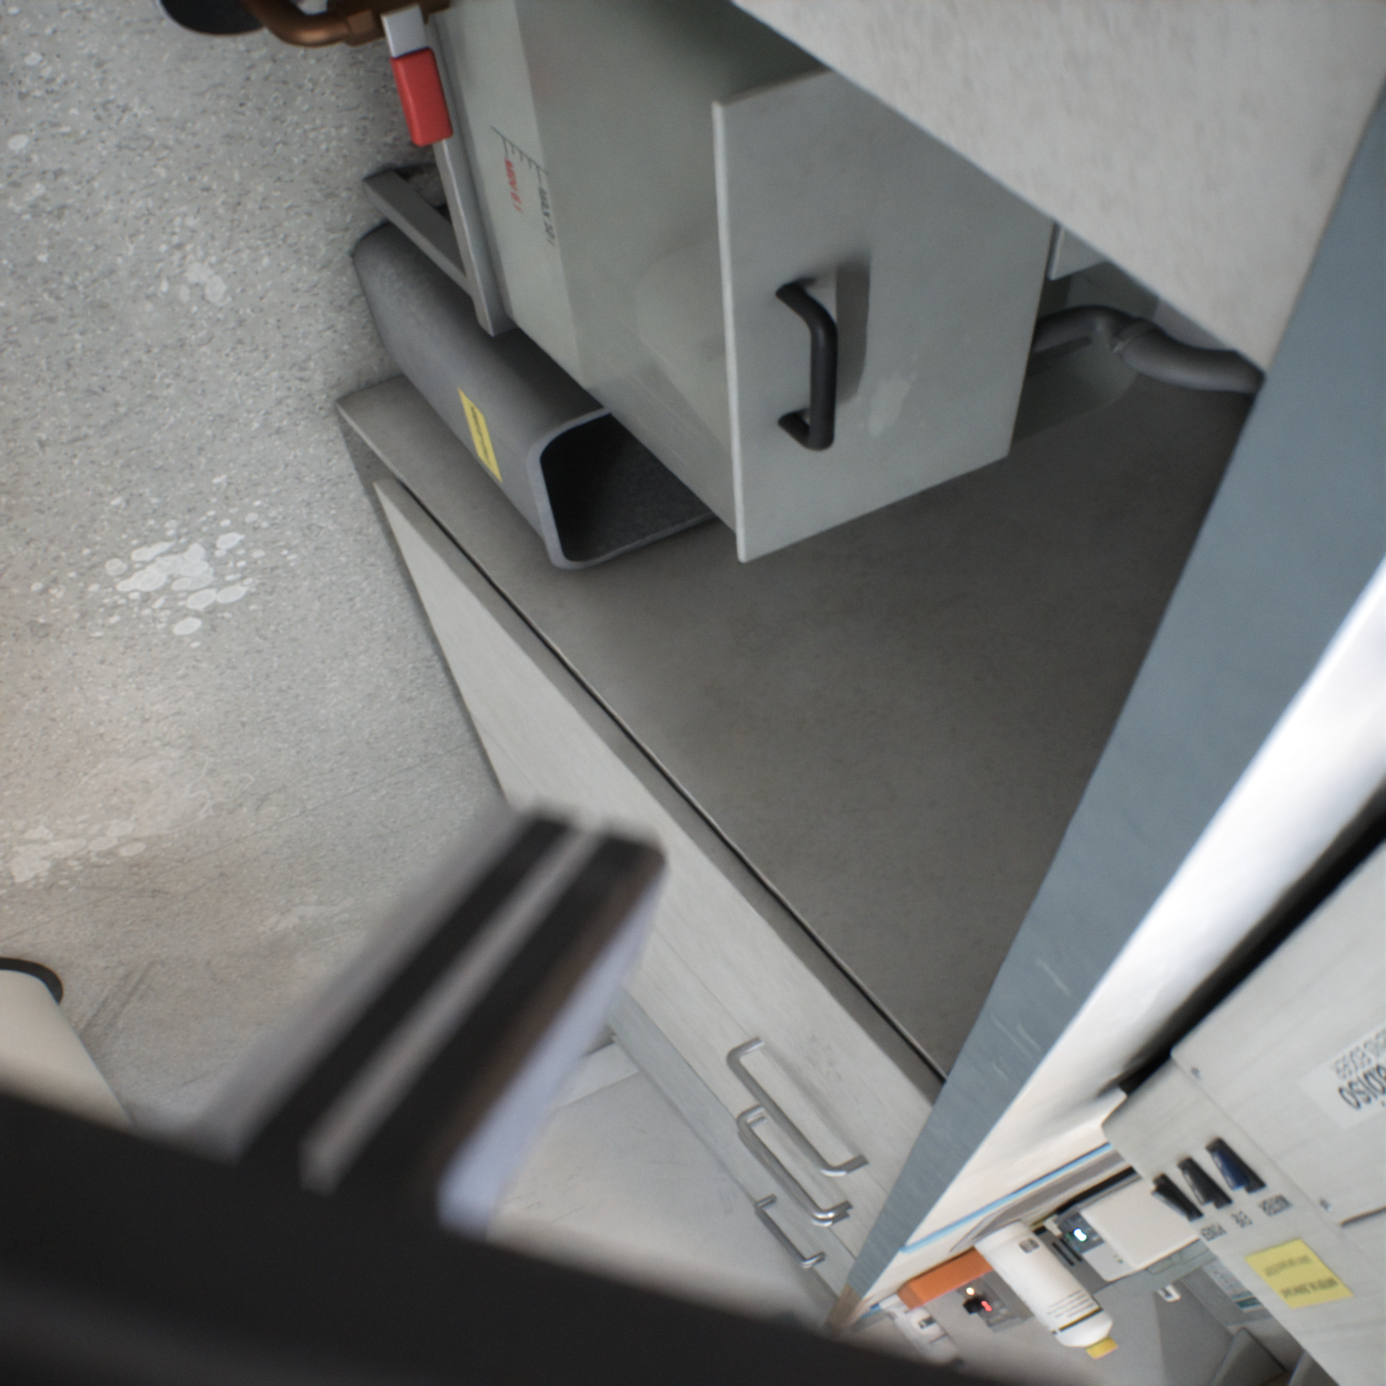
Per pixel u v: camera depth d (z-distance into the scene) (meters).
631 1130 3.690
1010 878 1.170
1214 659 0.357
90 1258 0.081
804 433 0.903
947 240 0.836
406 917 0.129
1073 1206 2.318
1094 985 0.558
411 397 1.442
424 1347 0.080
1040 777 1.214
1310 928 0.564
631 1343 0.082
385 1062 0.112
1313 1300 0.806
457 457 1.402
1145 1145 0.887
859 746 1.234
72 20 0.992
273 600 1.664
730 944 1.354
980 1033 0.727
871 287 0.842
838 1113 1.455
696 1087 2.487
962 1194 1.149
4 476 1.325
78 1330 0.077
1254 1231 0.819
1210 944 0.593
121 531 1.458
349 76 1.138
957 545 1.332
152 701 1.715
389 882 2.406
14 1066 1.909
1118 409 1.407
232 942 2.332
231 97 1.106
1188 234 0.323
